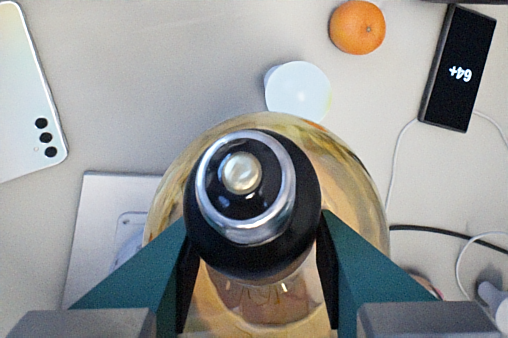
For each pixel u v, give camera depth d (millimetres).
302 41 469
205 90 439
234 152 102
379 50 498
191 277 123
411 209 518
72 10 400
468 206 543
